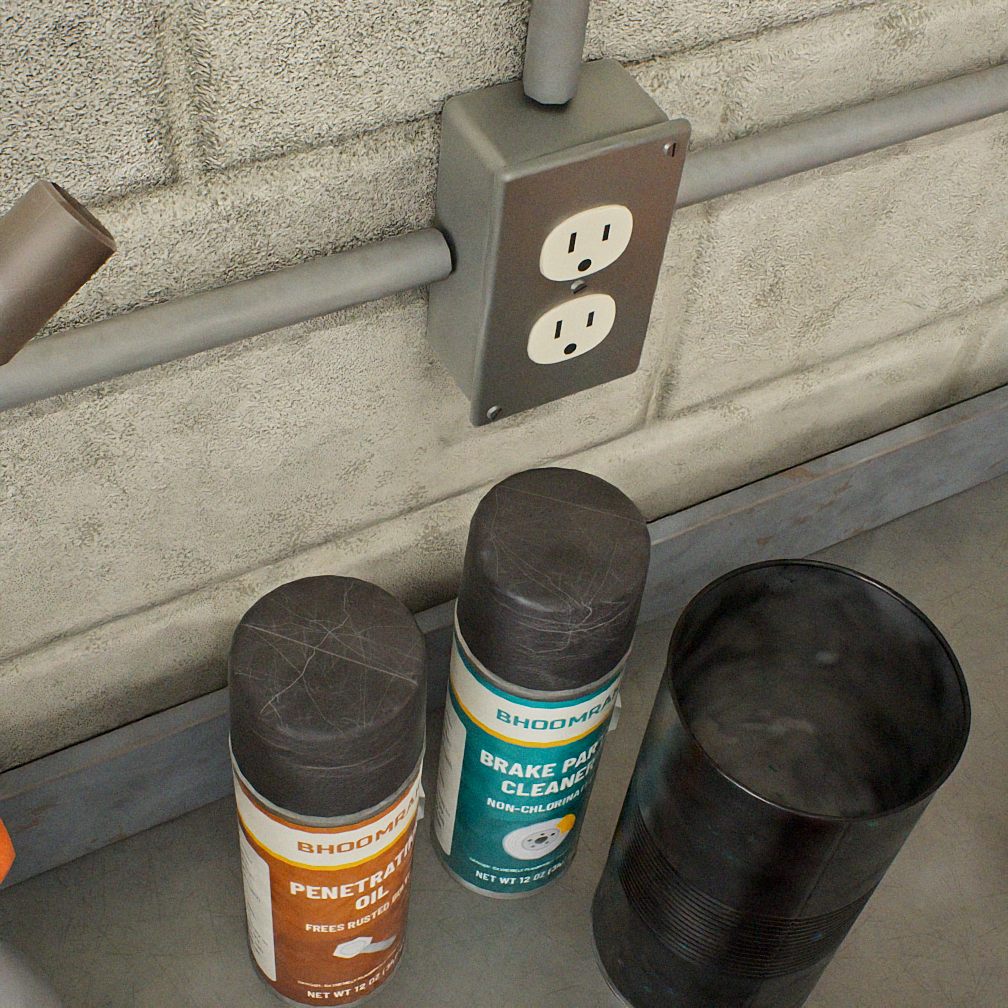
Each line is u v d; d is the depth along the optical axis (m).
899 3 0.573
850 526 0.801
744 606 0.558
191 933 0.643
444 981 0.640
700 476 0.753
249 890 0.576
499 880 0.652
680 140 0.489
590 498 0.531
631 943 0.606
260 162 0.477
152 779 0.640
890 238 0.683
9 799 0.599
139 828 0.665
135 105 0.436
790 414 0.752
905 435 0.767
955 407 0.783
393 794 0.508
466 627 0.540
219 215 0.481
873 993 0.655
